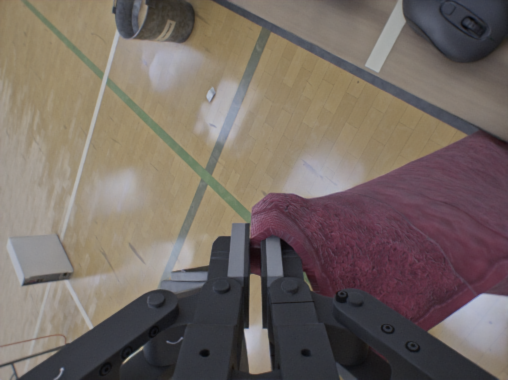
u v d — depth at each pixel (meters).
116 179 2.774
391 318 0.121
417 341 0.114
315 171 1.689
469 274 0.173
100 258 2.935
